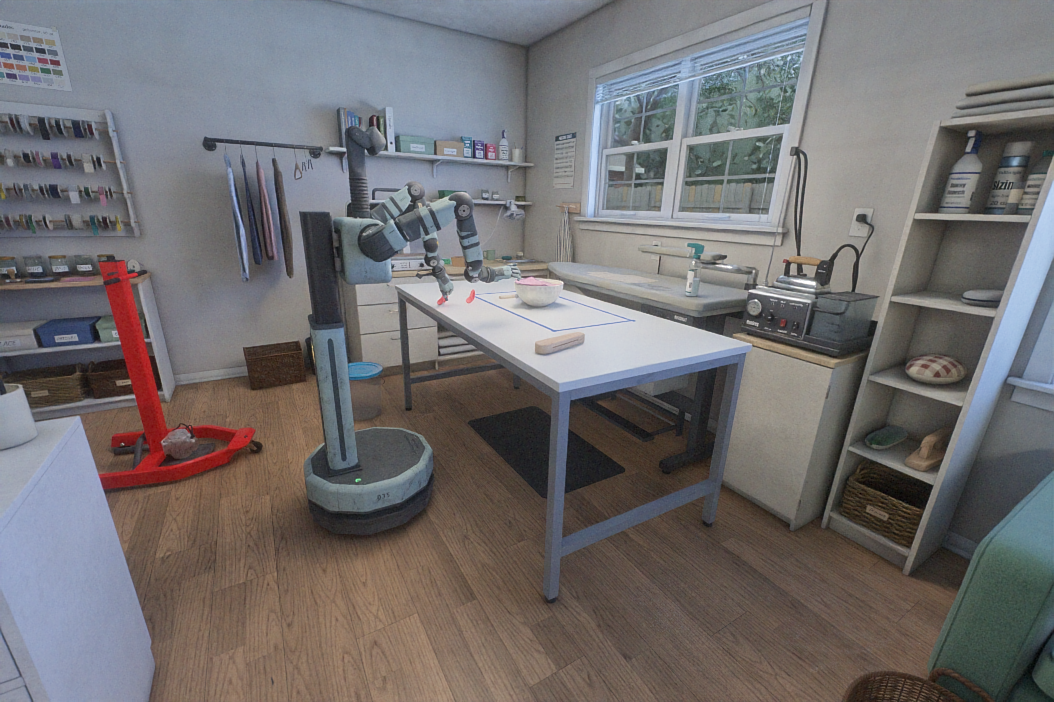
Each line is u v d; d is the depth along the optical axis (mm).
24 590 734
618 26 2920
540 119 3798
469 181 3876
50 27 2445
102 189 2643
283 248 3017
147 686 1194
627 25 2856
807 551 1772
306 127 3167
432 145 3456
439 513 1935
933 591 1598
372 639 1368
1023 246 1296
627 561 1698
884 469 1920
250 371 3088
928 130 1692
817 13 1936
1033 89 1265
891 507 1691
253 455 2336
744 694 1240
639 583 1599
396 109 3427
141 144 2759
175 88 2766
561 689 1240
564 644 1368
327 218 1513
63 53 2495
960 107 1408
